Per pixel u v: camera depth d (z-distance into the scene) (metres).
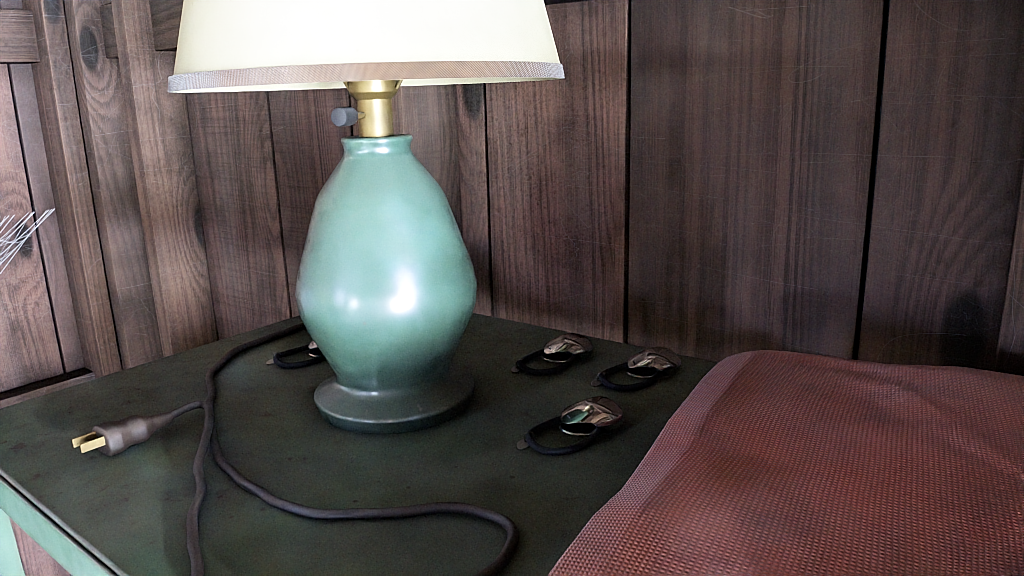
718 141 0.676
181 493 0.429
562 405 0.540
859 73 0.589
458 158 0.873
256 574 0.353
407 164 0.493
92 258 1.323
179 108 1.198
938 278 0.586
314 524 0.396
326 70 0.368
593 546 0.291
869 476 0.331
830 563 0.272
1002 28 0.520
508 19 0.413
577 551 0.291
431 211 0.490
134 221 1.341
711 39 0.658
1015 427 0.363
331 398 0.522
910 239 0.593
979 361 0.581
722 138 0.673
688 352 0.745
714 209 0.694
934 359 0.602
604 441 0.482
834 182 0.621
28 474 0.453
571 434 0.493
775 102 0.636
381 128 0.493
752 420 0.394
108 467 0.461
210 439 0.487
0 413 0.546
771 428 0.384
